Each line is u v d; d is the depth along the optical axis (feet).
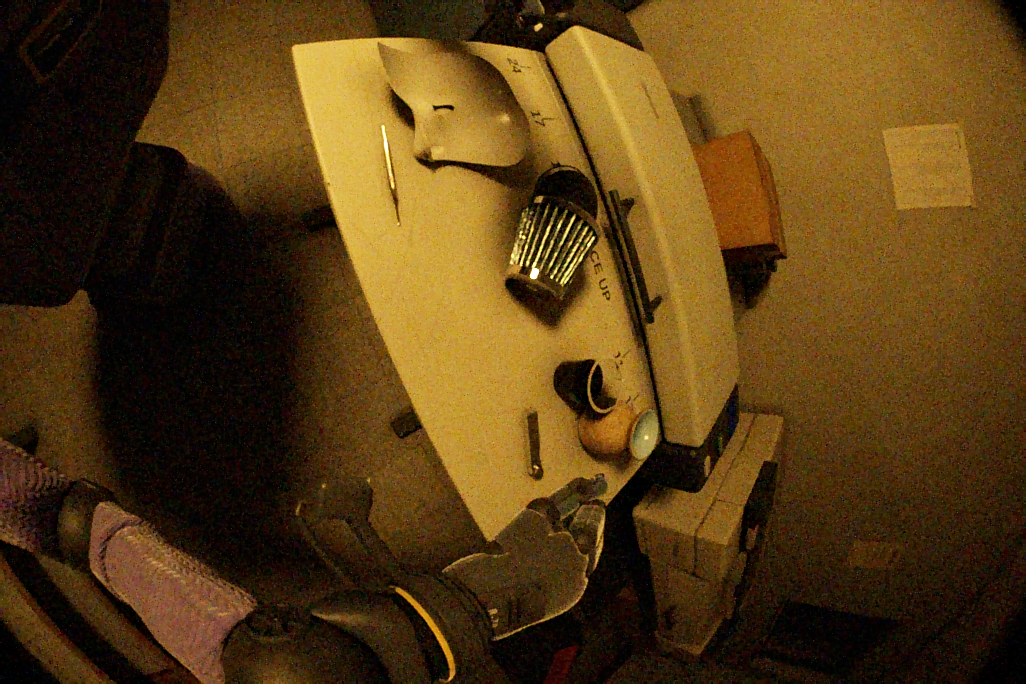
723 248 2.006
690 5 2.008
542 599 0.474
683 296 1.400
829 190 1.946
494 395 1.132
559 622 3.862
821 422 2.658
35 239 0.293
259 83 2.802
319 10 3.083
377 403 3.774
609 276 1.514
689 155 1.606
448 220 1.048
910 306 1.562
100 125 0.463
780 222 2.030
